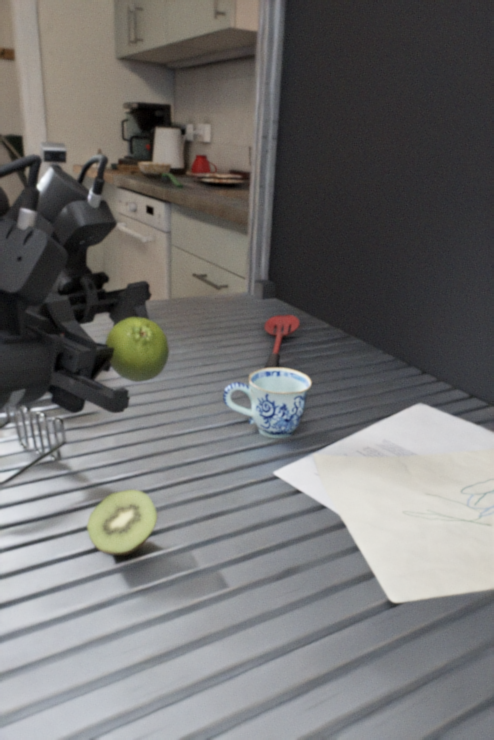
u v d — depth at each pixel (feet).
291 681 1.263
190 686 1.249
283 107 3.845
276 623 1.412
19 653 1.295
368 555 1.659
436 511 1.873
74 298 1.870
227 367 2.958
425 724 1.185
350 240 3.423
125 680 1.245
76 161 10.420
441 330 2.891
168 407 2.493
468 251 2.676
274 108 3.875
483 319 2.655
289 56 3.703
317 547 1.684
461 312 2.763
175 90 10.761
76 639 1.338
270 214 4.153
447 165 2.713
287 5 3.645
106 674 1.261
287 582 1.545
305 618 1.431
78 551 1.623
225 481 1.981
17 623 1.373
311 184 3.689
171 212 7.030
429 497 1.946
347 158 3.341
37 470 1.986
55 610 1.415
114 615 1.410
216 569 1.612
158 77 10.610
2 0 14.639
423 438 2.342
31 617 1.391
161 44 8.338
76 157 10.396
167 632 1.370
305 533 1.745
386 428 2.408
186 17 7.530
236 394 2.654
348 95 3.257
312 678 1.278
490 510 1.894
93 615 1.407
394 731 1.167
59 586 1.504
